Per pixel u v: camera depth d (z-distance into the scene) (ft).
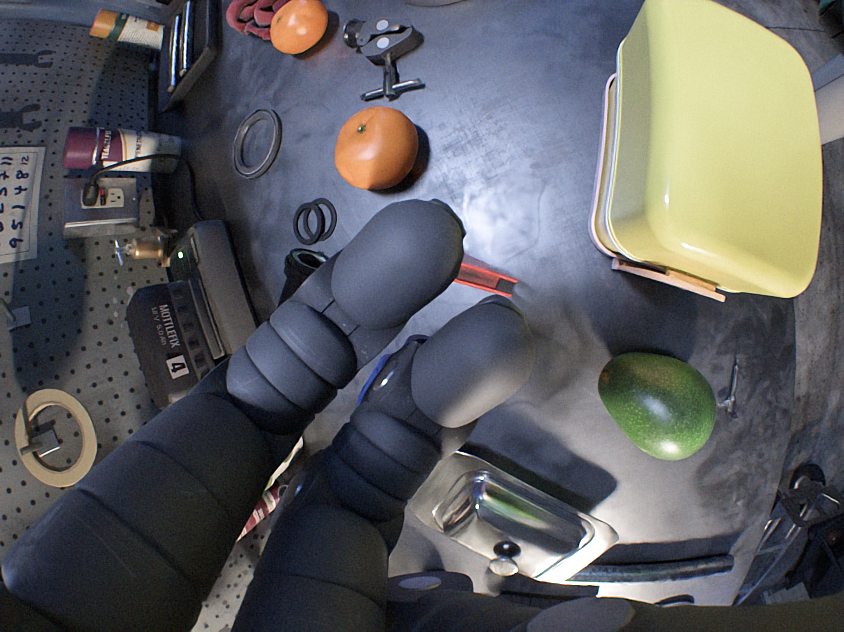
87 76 0.746
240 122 0.973
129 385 0.987
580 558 0.721
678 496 0.635
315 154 0.869
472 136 0.684
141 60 1.100
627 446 0.687
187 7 0.908
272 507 1.217
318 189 0.892
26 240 0.581
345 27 0.627
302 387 0.172
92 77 0.782
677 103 0.216
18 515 0.310
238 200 1.049
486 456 0.866
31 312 0.604
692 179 0.236
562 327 0.706
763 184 0.188
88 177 0.884
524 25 0.542
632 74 0.296
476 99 0.654
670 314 0.586
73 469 0.558
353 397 1.013
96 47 0.732
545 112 0.599
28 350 0.570
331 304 0.184
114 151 0.843
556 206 0.649
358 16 0.695
